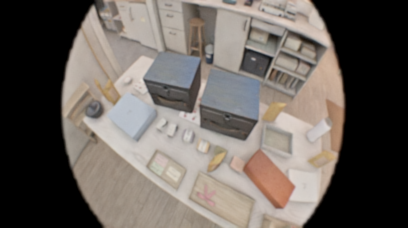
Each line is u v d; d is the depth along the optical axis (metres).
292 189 0.510
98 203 1.168
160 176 0.611
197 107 0.828
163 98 0.755
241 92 0.619
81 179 1.274
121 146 0.690
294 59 1.656
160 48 2.409
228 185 0.597
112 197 1.221
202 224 1.135
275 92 1.987
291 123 0.768
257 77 2.030
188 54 2.429
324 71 2.320
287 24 1.291
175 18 1.932
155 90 0.717
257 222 0.512
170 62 0.734
